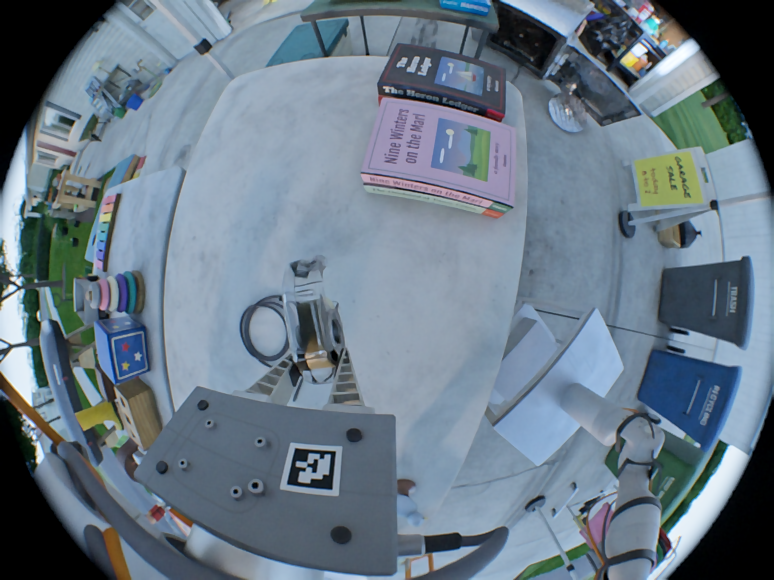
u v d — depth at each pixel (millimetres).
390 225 344
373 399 362
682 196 475
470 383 353
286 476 56
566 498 1126
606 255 1008
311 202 347
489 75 257
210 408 77
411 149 277
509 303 342
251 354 360
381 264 348
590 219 1002
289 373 139
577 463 1099
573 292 1039
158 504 356
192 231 363
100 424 1514
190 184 357
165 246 378
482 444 1119
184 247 366
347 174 342
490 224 336
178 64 1042
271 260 357
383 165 280
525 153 323
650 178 711
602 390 455
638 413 234
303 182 346
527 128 989
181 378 388
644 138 868
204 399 81
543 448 474
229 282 363
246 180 350
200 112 1077
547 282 1046
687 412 412
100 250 383
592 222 1003
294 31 653
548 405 466
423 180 279
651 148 868
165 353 408
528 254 1044
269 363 368
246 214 354
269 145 344
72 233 1288
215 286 366
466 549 1207
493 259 339
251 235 356
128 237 379
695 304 561
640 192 828
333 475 59
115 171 1039
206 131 348
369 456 68
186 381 387
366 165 281
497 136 268
